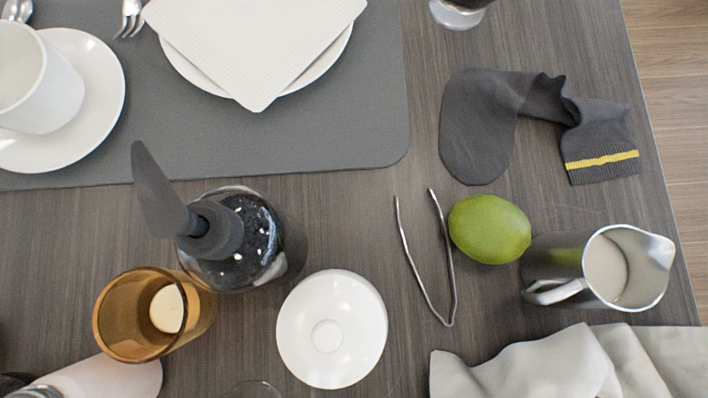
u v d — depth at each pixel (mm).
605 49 365
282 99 348
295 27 340
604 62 362
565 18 372
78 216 328
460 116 347
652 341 289
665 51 1208
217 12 343
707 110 1165
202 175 332
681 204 1101
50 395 209
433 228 327
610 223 329
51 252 321
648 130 347
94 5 368
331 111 346
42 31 342
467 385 271
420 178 336
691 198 1105
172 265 319
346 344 238
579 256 242
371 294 255
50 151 323
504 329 309
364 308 247
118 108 325
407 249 312
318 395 298
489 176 335
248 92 327
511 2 376
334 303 245
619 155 338
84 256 320
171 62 334
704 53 1207
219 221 175
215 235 173
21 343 305
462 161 335
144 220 327
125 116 343
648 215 330
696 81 1186
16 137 327
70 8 367
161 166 334
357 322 242
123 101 347
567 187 335
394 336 308
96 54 340
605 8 375
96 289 315
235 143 338
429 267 320
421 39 366
